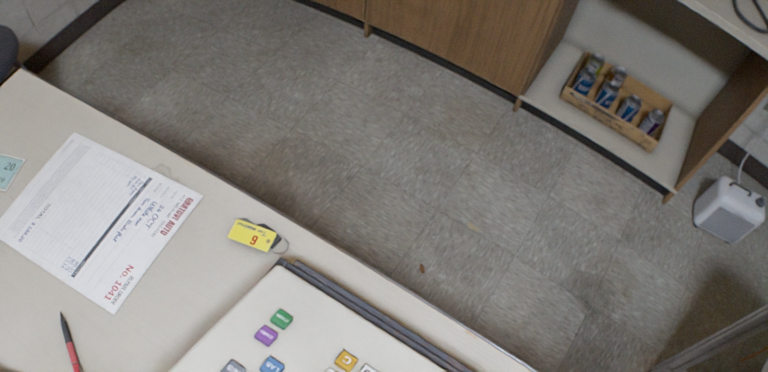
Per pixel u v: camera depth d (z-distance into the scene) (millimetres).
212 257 724
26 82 843
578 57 1930
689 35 1586
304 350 524
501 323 1640
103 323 690
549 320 1646
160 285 709
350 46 2031
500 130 1897
